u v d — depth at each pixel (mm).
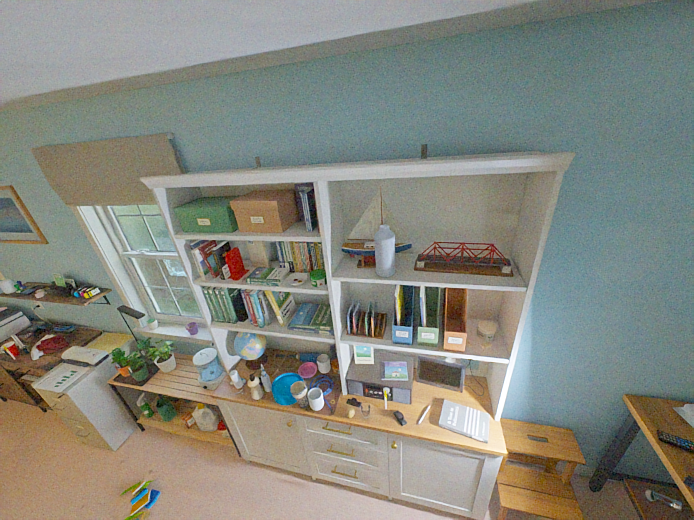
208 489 2043
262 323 1617
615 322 1367
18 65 801
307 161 1380
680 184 1058
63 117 1624
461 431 1407
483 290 1436
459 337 1293
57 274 2241
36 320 2875
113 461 2286
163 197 1369
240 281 1508
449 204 1280
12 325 2629
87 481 2171
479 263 1192
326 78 1191
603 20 913
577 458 1545
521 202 1201
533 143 1114
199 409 2197
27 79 977
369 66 1133
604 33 926
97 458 2320
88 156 1645
